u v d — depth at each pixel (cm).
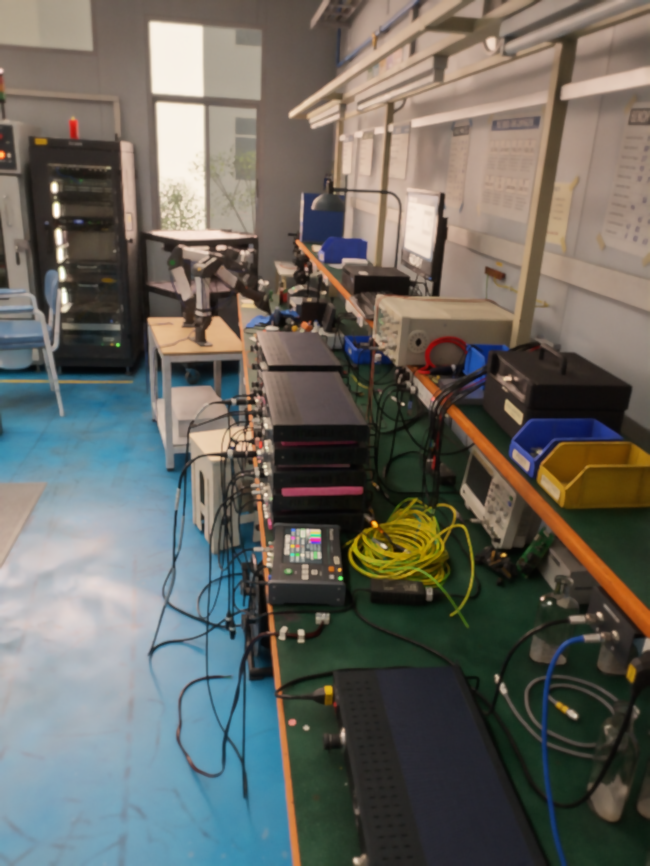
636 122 145.7
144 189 548.4
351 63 471.8
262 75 531.0
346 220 493.0
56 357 511.4
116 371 534.4
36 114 518.6
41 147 466.7
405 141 289.1
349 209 481.0
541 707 121.0
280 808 179.3
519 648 135.9
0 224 472.5
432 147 288.9
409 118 324.6
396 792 95.9
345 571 158.5
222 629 246.6
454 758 102.0
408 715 109.6
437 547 162.1
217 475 280.6
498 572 161.6
